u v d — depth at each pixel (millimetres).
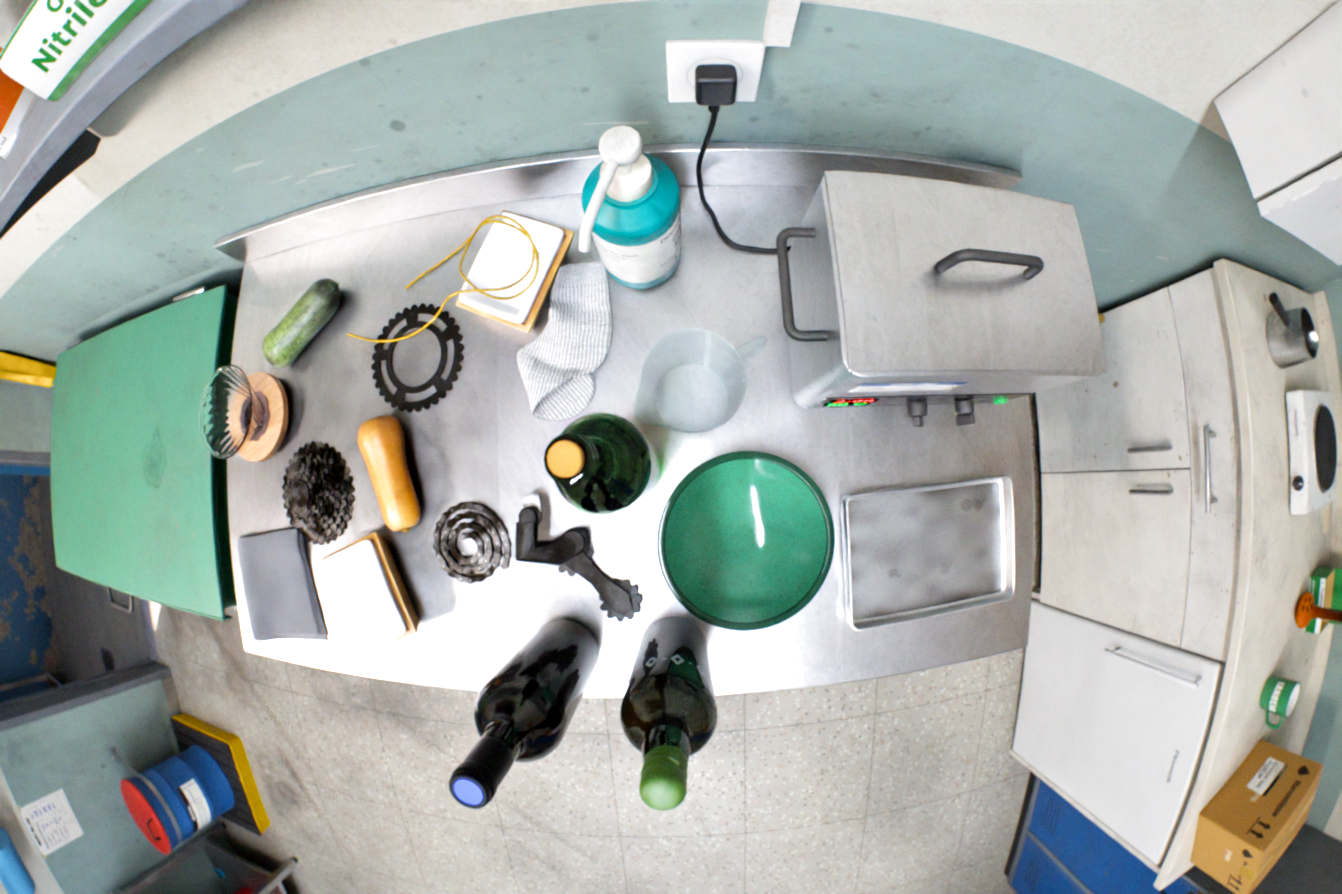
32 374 618
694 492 548
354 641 519
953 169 534
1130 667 887
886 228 383
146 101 228
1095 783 903
